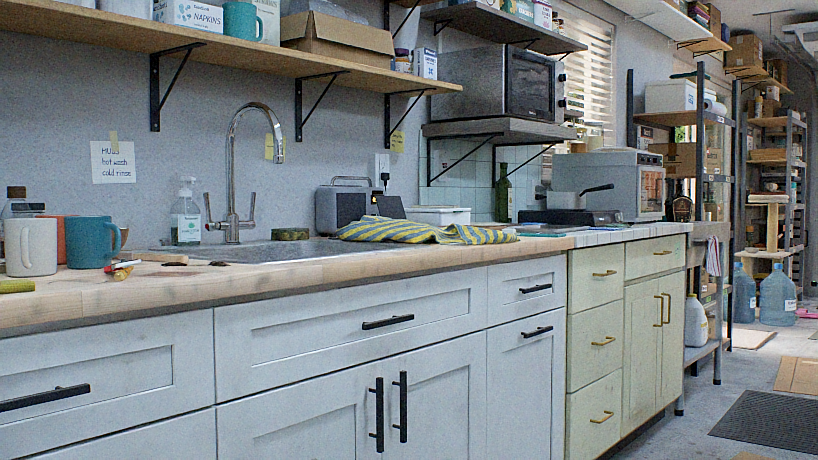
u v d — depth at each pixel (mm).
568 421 2235
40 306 893
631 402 2643
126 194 1656
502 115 2401
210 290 1101
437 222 2239
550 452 2118
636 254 2640
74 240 1197
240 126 1914
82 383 967
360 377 1417
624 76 4072
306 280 1264
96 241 1208
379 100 2366
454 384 1697
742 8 5056
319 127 2150
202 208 1826
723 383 3778
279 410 1248
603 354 2421
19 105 1455
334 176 2135
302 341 1297
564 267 2135
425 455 1613
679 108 3980
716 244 3328
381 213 2092
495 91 2384
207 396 1126
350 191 2136
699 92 3846
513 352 1919
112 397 1003
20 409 901
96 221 1206
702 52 5108
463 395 1730
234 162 1902
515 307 1906
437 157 2594
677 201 3243
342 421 1389
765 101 6185
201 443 1119
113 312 975
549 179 3553
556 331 2107
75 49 1545
